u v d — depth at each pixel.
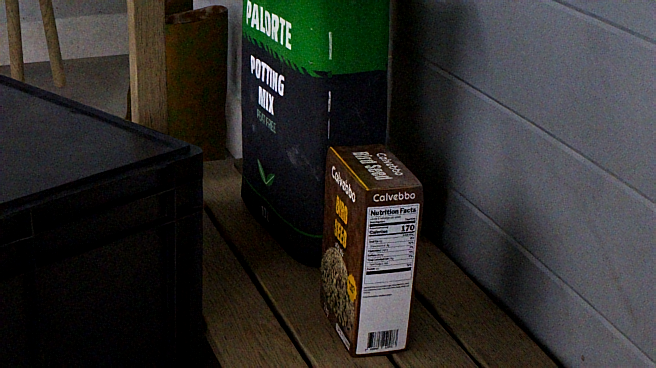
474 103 1.138
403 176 0.956
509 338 1.010
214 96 1.847
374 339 0.996
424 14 1.237
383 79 1.110
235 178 1.469
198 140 1.878
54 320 0.967
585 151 0.912
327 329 1.062
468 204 1.186
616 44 0.834
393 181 0.946
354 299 0.983
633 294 0.849
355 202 0.959
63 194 0.915
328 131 1.116
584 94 0.901
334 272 1.044
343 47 1.080
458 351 0.998
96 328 1.001
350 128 1.119
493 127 1.099
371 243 0.952
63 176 0.956
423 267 1.176
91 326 0.997
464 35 1.138
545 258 1.011
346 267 1.002
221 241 1.279
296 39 1.108
